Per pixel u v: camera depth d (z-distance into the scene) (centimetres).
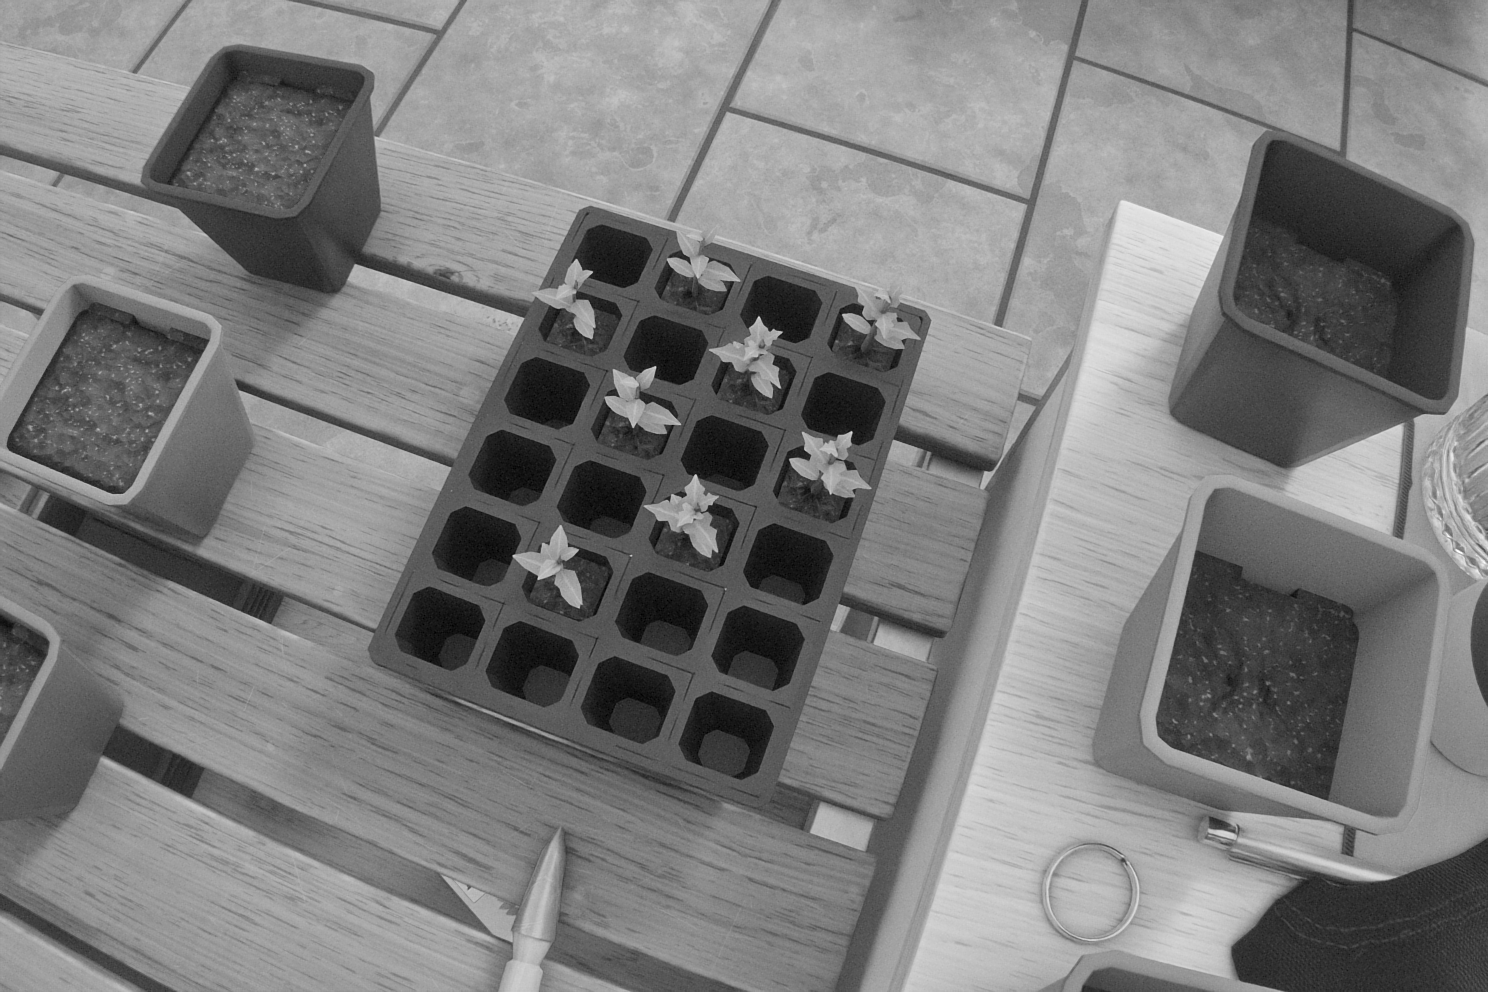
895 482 53.0
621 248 53.2
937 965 35.7
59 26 167.6
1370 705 32.2
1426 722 29.4
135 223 57.9
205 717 48.0
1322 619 34.5
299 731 47.9
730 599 45.5
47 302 56.0
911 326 50.4
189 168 49.5
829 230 153.1
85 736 44.6
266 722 48.0
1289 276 39.5
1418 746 29.2
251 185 49.1
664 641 49.8
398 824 46.6
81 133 60.4
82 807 46.2
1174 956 35.7
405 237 57.6
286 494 52.1
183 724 47.9
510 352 49.6
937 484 53.0
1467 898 34.9
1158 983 27.4
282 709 48.3
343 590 50.4
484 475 48.9
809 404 50.0
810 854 46.5
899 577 51.2
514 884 45.8
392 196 58.6
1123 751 33.2
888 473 53.1
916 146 158.9
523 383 50.2
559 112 160.0
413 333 55.5
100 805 46.3
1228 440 42.5
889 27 167.7
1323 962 34.9
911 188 156.1
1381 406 34.9
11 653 40.7
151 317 46.1
